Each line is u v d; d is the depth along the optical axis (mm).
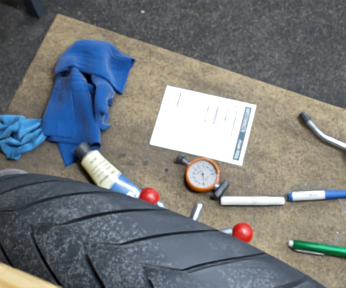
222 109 1065
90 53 1080
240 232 648
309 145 1037
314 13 2126
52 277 462
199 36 2118
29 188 508
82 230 461
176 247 453
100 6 2178
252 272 459
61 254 459
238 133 1049
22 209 494
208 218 1004
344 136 1039
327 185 1012
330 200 1004
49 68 1109
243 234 648
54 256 461
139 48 1114
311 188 1012
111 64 1098
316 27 2107
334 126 1046
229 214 1004
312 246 966
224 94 1075
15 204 498
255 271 461
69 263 455
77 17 2168
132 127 1063
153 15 2155
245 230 649
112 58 1102
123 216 466
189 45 2109
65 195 490
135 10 2165
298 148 1036
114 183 1013
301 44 2089
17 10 2189
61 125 1054
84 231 460
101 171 1012
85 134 1051
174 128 1058
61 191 494
